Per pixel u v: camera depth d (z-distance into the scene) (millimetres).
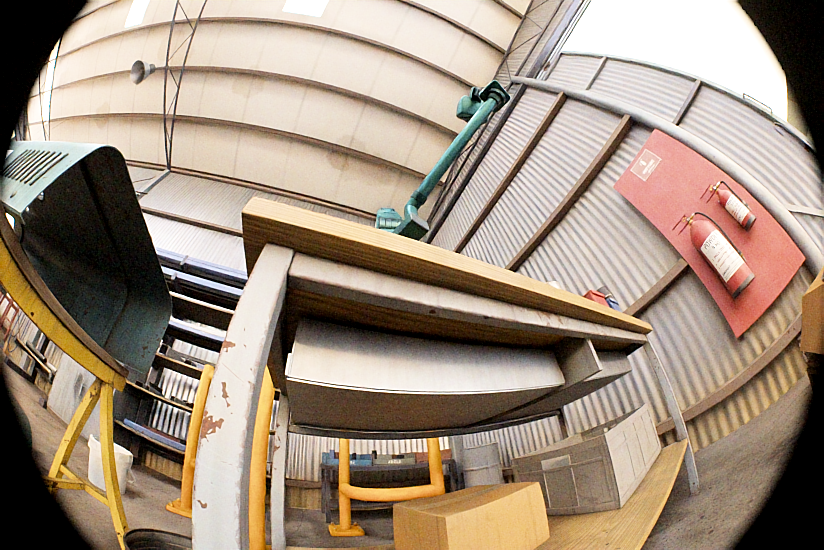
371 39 2907
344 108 3728
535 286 394
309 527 984
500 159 3199
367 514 1494
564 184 2041
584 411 1369
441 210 4871
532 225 2427
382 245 287
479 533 283
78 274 330
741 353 407
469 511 316
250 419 143
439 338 467
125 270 438
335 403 380
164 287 520
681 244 865
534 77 2721
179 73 2224
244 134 3534
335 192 4680
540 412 962
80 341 199
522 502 359
